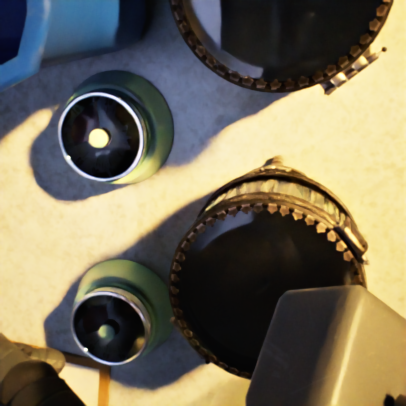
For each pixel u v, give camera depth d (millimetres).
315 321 106
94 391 409
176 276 280
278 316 115
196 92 339
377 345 102
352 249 260
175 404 402
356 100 322
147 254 375
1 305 409
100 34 263
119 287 361
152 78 342
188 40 249
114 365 367
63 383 217
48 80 356
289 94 329
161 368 397
